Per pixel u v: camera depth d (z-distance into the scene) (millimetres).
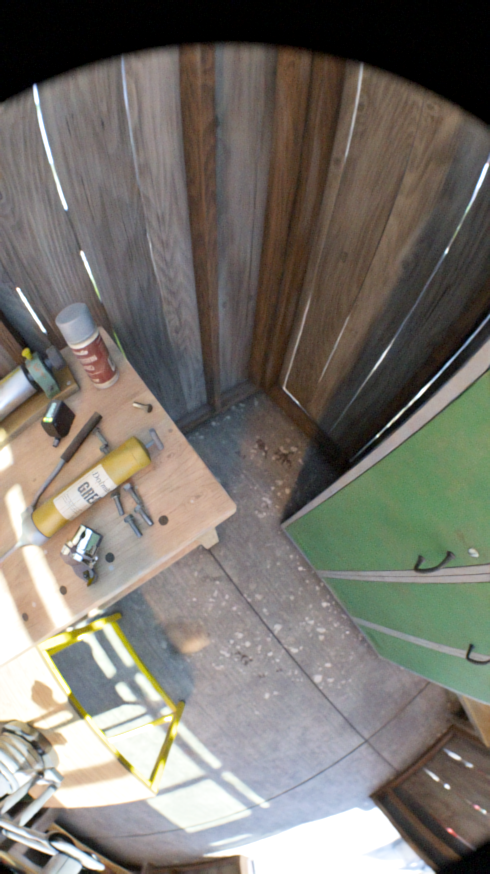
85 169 255
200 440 1482
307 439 1490
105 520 468
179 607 1224
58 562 442
